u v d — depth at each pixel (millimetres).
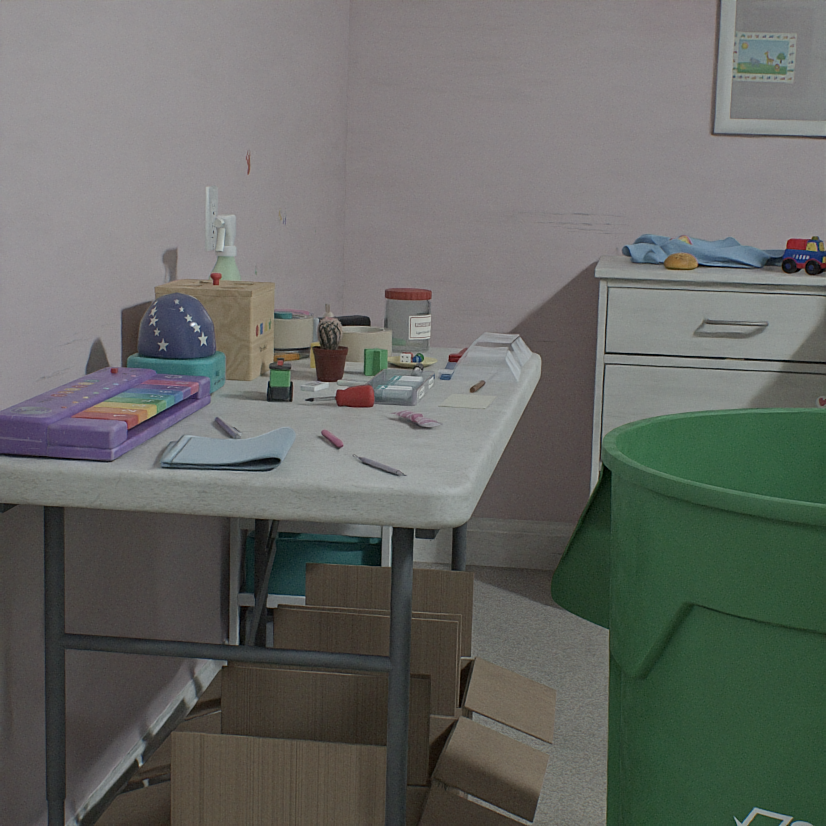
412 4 4233
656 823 1795
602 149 4221
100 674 2540
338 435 2096
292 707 2323
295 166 3721
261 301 2560
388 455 1976
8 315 2104
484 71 4233
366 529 3183
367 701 2308
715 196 4199
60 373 2301
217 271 2726
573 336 4304
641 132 4200
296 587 3244
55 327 2272
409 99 4271
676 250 3959
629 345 3839
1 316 2082
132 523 2661
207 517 3119
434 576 2870
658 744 1780
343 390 2313
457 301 4333
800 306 3770
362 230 4340
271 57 3441
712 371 3821
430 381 2468
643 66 4175
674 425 2060
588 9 4173
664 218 4225
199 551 3075
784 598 1613
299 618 2611
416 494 1805
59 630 2020
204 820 2084
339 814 2060
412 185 4304
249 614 3266
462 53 4234
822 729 1631
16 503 1879
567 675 3540
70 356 2337
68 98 2277
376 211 4328
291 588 3246
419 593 2878
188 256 2903
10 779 2191
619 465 1772
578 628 3880
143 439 1993
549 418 4346
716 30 4136
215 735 2065
